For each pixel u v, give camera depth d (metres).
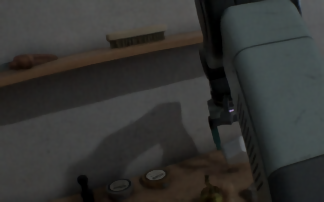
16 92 0.682
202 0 0.241
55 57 0.649
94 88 0.761
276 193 0.160
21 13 0.643
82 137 0.777
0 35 0.634
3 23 0.630
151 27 0.676
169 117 0.866
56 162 0.763
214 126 0.655
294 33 0.207
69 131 0.759
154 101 0.836
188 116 0.890
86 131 0.778
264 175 0.173
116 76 0.777
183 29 0.821
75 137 0.770
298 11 0.233
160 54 0.811
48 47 0.691
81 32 0.715
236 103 0.238
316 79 0.185
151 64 0.808
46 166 0.754
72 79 0.733
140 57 0.791
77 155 0.782
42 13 0.665
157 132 0.862
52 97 0.723
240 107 0.221
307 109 0.177
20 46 0.662
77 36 0.713
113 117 0.799
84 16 0.708
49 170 0.759
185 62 0.846
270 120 0.179
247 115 0.199
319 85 0.183
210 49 0.274
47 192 0.769
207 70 0.576
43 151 0.742
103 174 0.825
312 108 0.176
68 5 0.686
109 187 0.755
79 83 0.743
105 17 0.730
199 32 0.761
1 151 0.694
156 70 0.817
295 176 0.158
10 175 0.716
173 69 0.837
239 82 0.208
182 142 0.903
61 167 0.771
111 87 0.779
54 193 0.778
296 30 0.208
